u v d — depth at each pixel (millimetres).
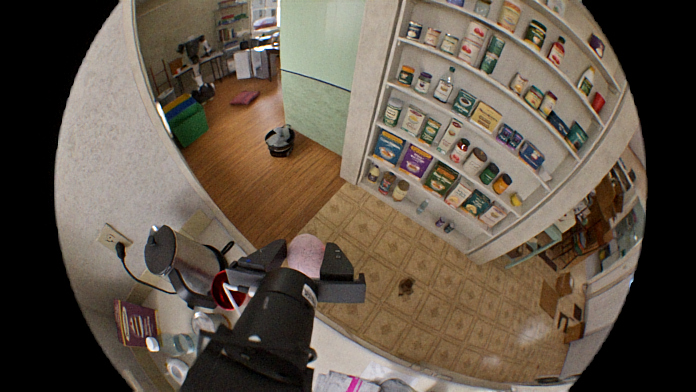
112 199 154
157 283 321
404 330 1084
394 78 1031
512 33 383
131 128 163
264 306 102
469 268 1421
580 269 1316
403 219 1667
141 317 177
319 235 1481
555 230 839
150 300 273
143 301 253
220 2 1705
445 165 1176
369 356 348
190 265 279
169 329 249
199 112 1774
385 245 1499
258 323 85
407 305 1209
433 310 1186
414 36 712
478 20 481
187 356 221
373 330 1077
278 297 114
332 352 348
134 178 208
